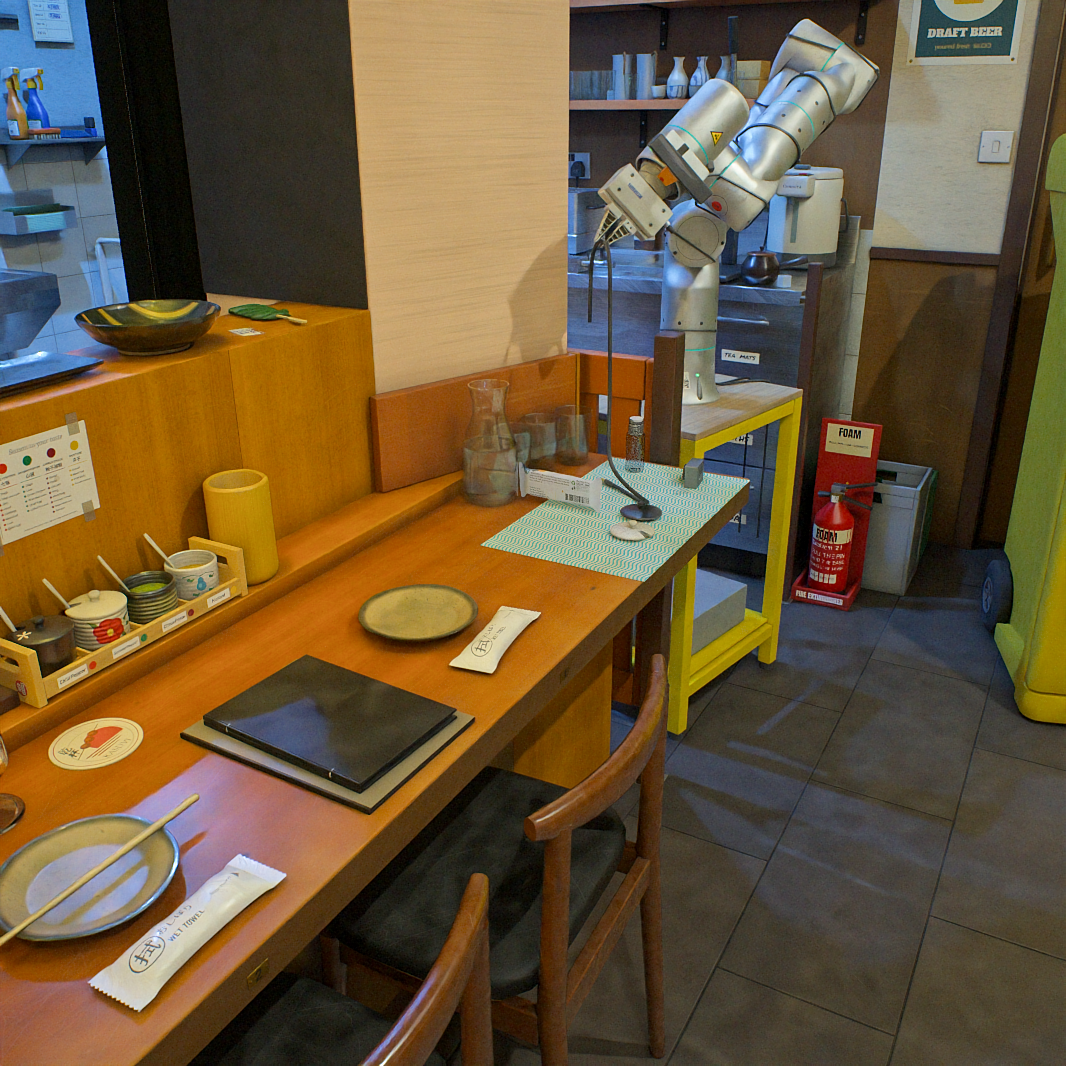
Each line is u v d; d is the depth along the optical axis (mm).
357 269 1575
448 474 1767
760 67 3019
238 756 1038
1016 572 2677
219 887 843
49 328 3713
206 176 1661
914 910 1845
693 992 1679
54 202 3629
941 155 2990
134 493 1255
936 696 2514
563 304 1869
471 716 1103
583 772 2087
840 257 3212
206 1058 1059
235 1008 799
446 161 1609
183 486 1323
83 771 1026
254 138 1586
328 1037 1083
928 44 2906
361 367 1602
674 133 1619
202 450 1341
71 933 796
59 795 990
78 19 3579
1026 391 3172
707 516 1650
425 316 1669
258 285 1687
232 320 1529
